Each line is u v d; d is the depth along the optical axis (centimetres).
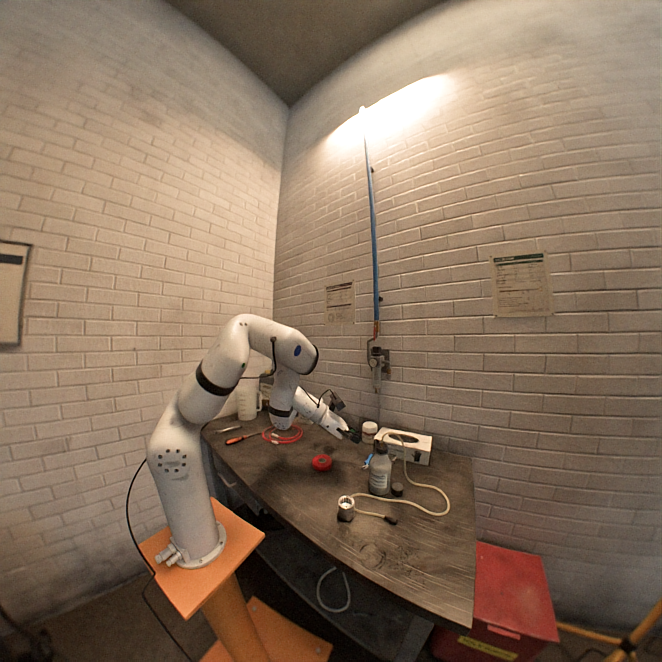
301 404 57.8
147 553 21.4
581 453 38.3
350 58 97.9
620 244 31.6
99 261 56.8
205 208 96.4
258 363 131.2
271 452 72.4
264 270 135.8
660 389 23.7
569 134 34.9
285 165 141.6
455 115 61.0
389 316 86.2
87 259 52.6
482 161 57.8
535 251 50.1
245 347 35.7
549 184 43.9
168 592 16.0
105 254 58.5
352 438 60.5
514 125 47.0
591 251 38.2
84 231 49.9
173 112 68.5
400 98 76.8
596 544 26.7
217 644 31.7
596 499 31.6
